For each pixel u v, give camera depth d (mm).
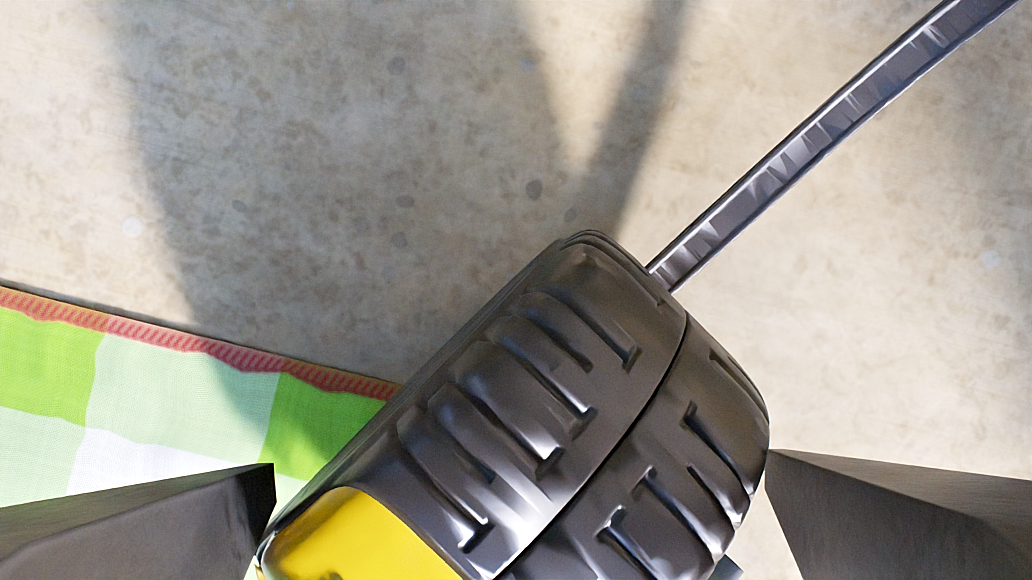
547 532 81
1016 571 52
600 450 84
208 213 150
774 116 152
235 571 96
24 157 148
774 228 153
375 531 83
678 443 87
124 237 150
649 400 89
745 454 92
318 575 87
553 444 82
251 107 149
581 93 151
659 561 83
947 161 153
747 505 90
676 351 96
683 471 86
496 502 81
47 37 148
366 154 150
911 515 66
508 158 151
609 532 83
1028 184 154
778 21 152
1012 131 154
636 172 152
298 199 150
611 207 152
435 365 99
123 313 150
